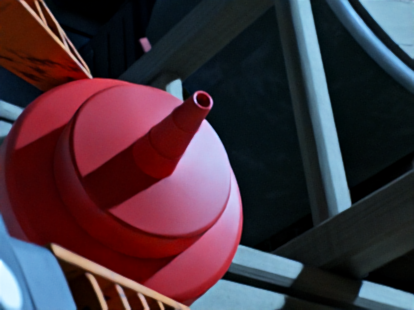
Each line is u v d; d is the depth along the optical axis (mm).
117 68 1694
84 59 1820
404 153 1589
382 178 1899
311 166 799
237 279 672
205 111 162
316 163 796
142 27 1694
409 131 1486
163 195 174
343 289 728
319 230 761
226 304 633
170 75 1058
